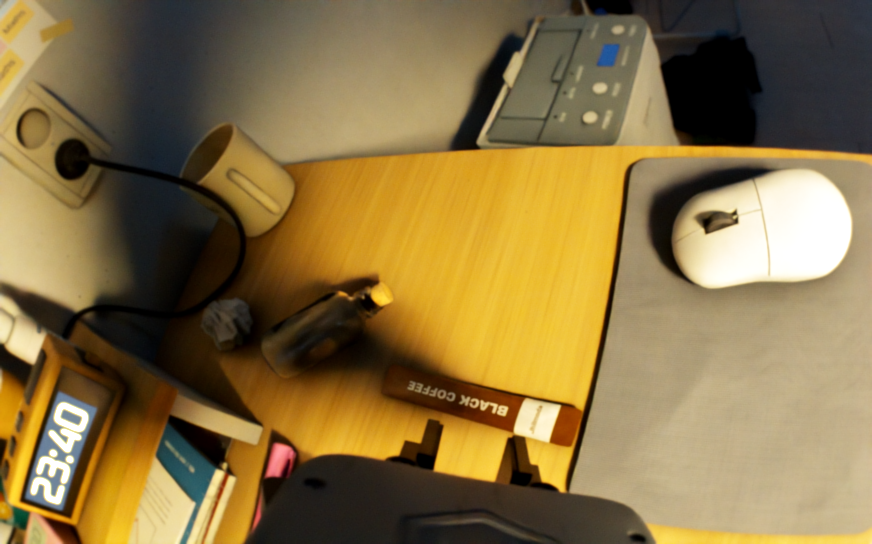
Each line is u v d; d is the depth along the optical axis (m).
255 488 0.330
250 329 0.421
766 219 0.205
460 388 0.286
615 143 0.622
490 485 0.125
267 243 0.471
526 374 0.278
